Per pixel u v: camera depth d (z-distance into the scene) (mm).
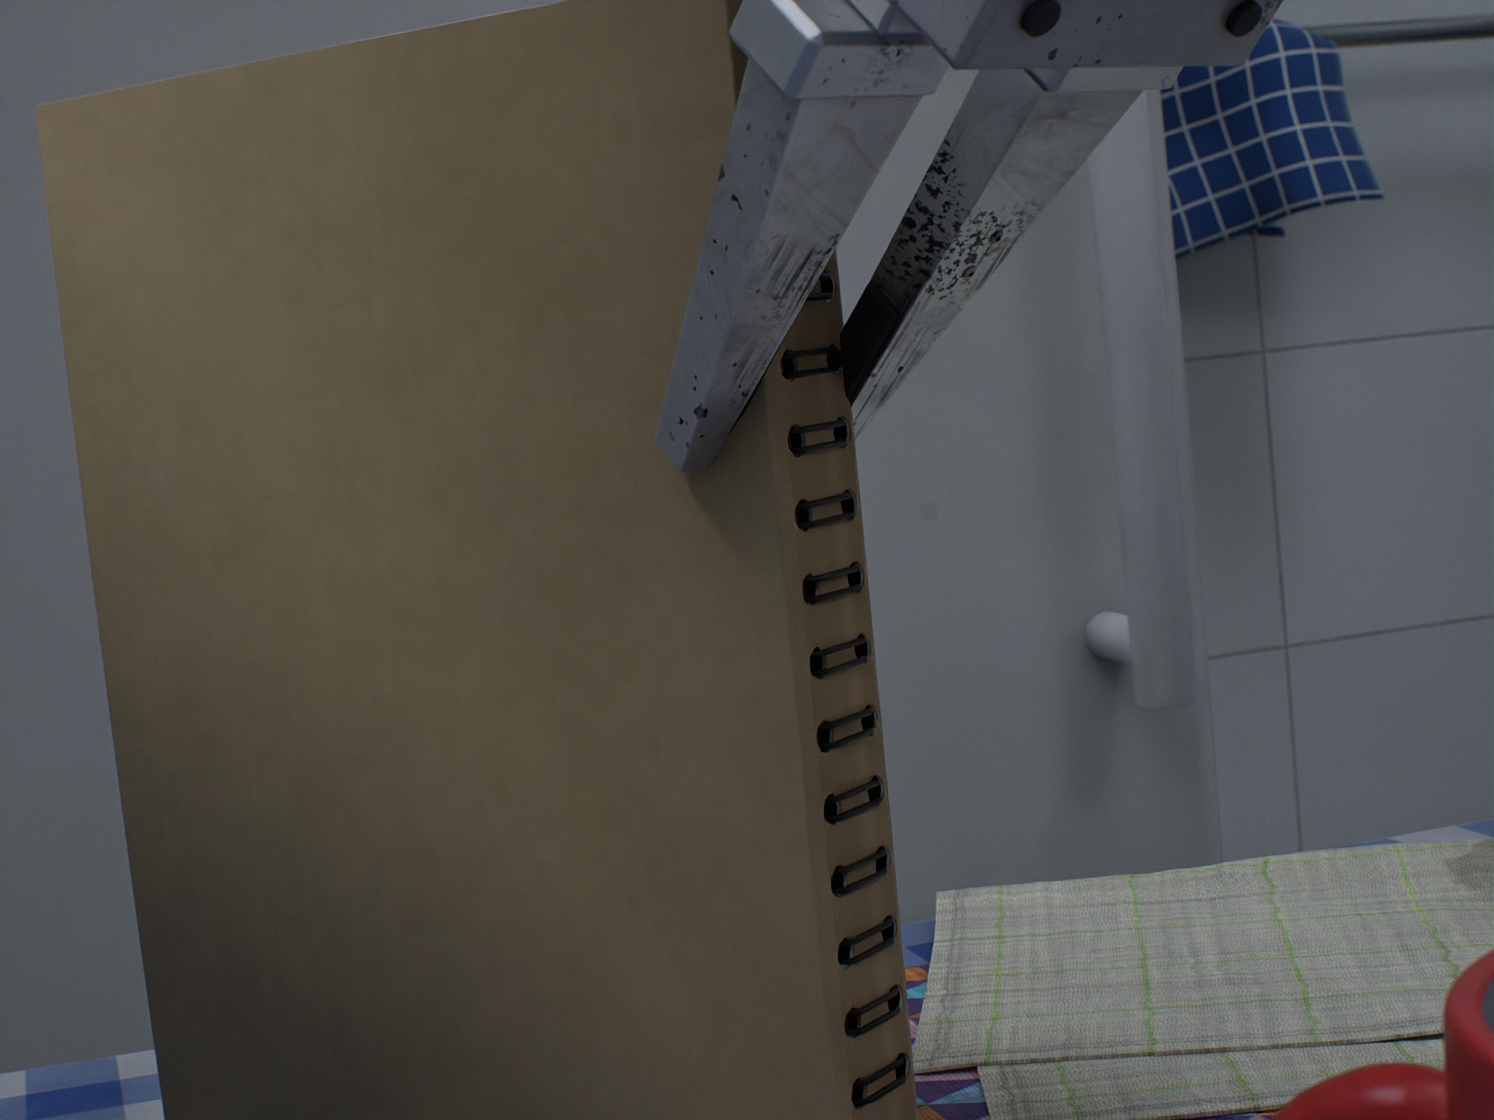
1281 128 1545
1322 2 1663
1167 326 934
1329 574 1695
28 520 834
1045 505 926
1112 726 939
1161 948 607
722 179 386
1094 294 925
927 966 623
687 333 408
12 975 843
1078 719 935
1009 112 403
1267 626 1686
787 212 383
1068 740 935
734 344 403
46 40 824
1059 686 933
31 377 831
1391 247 1689
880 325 429
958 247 419
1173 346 936
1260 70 1551
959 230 415
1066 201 919
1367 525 1699
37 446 833
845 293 900
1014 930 638
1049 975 594
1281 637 1689
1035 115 401
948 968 610
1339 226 1678
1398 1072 259
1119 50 367
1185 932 620
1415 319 1697
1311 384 1681
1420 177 1691
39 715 839
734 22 363
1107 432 930
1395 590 1708
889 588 913
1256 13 377
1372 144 1680
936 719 921
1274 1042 525
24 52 822
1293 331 1675
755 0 359
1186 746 948
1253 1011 548
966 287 431
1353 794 1712
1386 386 1695
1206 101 1563
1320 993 555
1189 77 1556
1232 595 1677
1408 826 1725
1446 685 1724
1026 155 409
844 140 376
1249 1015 546
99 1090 589
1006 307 916
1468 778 1734
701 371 408
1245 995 561
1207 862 954
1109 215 864
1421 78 1686
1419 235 1694
